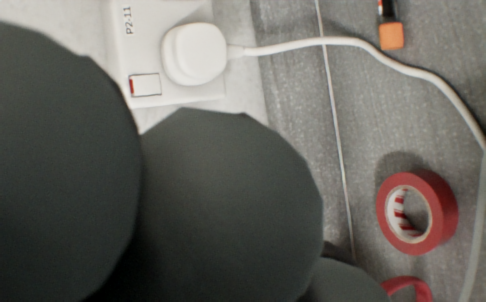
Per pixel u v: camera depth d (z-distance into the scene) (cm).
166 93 33.9
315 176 42.3
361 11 39.2
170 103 34.2
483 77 31.3
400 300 40.2
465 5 31.4
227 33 40.6
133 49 32.8
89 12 34.8
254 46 41.9
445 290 36.2
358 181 42.5
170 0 34.3
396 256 40.0
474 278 33.9
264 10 40.4
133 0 32.9
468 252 34.1
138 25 33.0
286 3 41.6
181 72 32.8
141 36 33.1
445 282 36.1
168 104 34.3
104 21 34.5
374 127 40.1
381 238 41.1
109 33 34.0
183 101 34.7
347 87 41.9
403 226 37.9
